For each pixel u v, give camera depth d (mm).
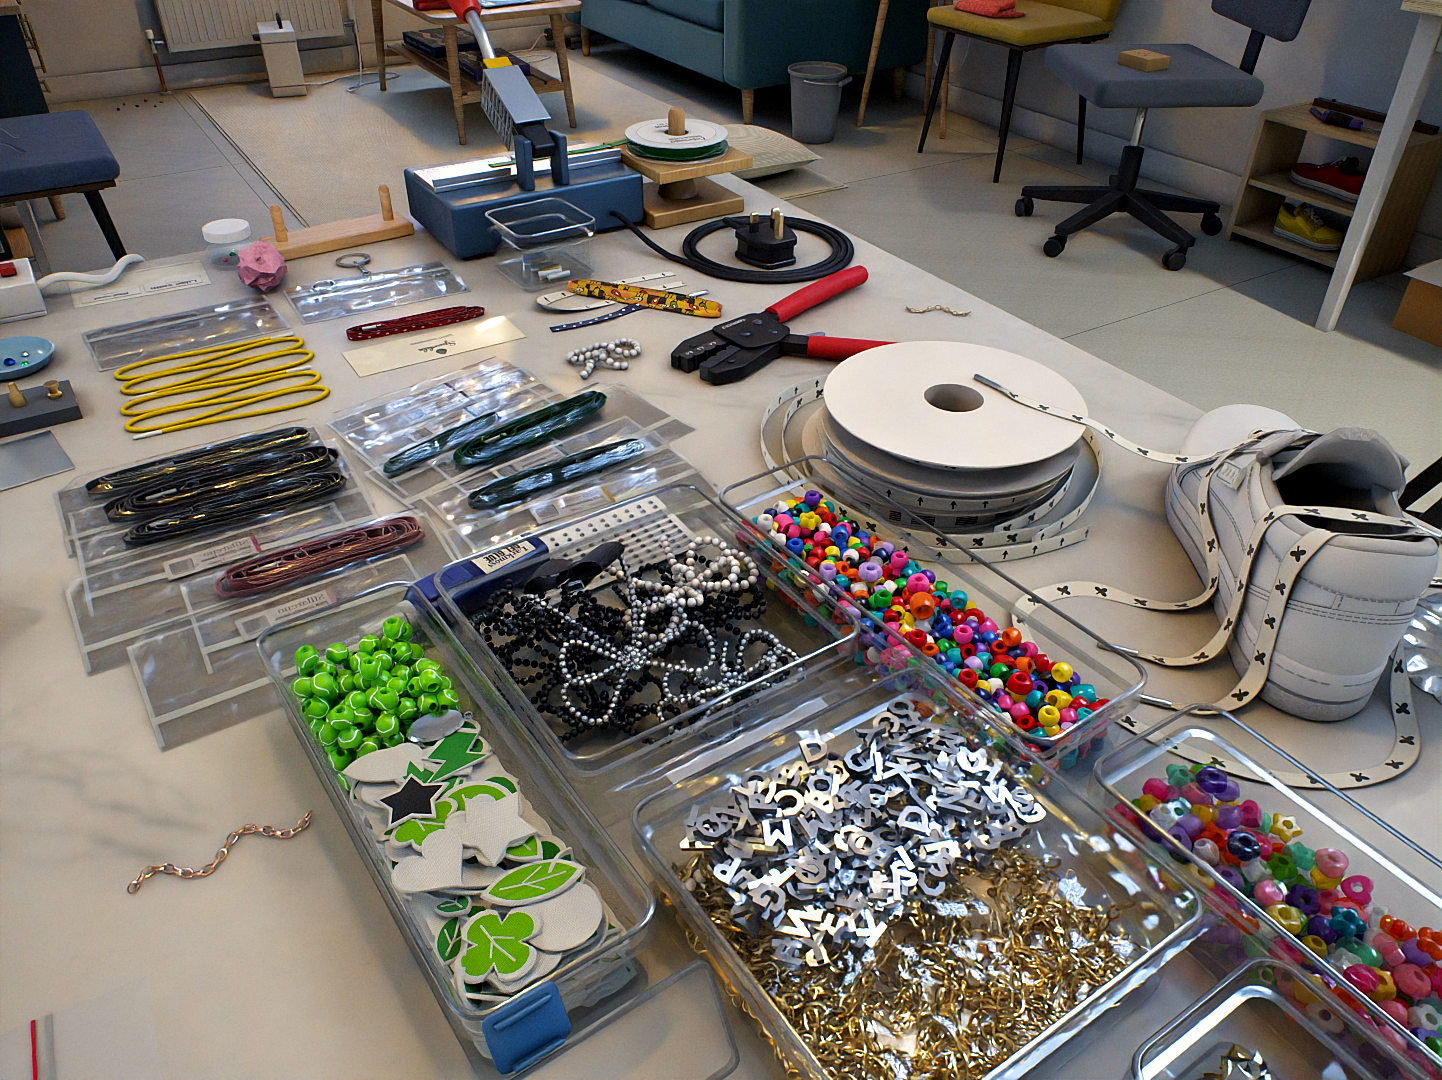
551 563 541
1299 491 654
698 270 963
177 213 3257
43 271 2663
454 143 3838
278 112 4142
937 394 674
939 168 3686
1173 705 525
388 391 778
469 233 959
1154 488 684
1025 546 618
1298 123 2878
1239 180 3341
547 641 536
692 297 890
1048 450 607
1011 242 3130
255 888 438
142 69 4333
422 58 4152
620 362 818
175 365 807
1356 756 502
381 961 412
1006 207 3373
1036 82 3895
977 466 593
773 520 586
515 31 5034
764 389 786
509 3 3696
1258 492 534
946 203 3398
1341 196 2901
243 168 3612
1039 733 466
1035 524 651
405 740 476
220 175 3551
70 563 610
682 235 1035
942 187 3524
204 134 3925
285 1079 375
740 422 747
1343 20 2957
